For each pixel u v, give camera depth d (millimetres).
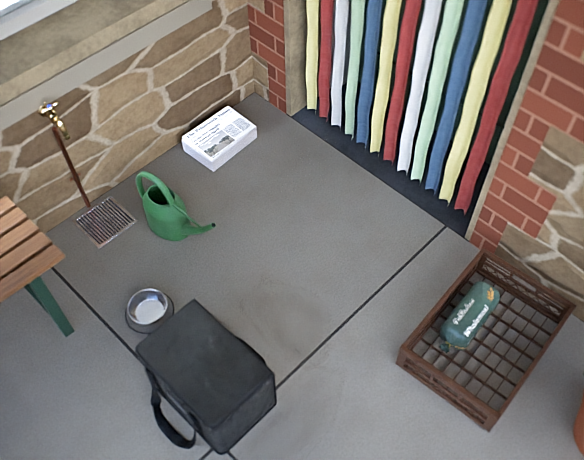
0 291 2067
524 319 2505
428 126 2579
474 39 2141
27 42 2308
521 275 2452
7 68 2227
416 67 2404
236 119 3021
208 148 2915
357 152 3013
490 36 2087
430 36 2277
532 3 1914
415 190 2882
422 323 2332
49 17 2391
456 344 2356
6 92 2210
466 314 2368
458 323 2348
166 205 2572
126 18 2399
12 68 2228
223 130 2980
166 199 2560
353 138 3065
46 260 2135
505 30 2472
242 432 2208
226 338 2151
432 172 2727
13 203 2273
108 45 2411
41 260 2135
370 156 2999
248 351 2124
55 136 2460
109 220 2779
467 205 2691
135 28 2458
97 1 2448
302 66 2967
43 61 2249
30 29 2350
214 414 2002
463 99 2849
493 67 2622
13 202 2277
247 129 2984
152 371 2143
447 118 2469
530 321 2488
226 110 3056
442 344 2351
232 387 2051
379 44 3022
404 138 2710
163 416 2280
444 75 2334
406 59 2441
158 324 2459
